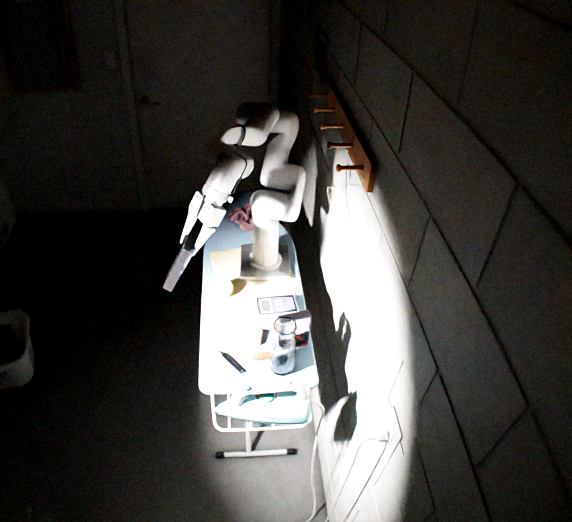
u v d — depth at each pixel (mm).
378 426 1120
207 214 1284
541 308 485
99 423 2109
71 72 2813
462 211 691
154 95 2980
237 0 2637
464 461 650
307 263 2284
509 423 535
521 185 530
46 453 1949
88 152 3195
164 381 2332
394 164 1002
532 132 496
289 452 1996
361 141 1222
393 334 1026
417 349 879
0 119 2975
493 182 594
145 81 2916
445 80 722
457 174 703
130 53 2792
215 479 1905
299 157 2447
